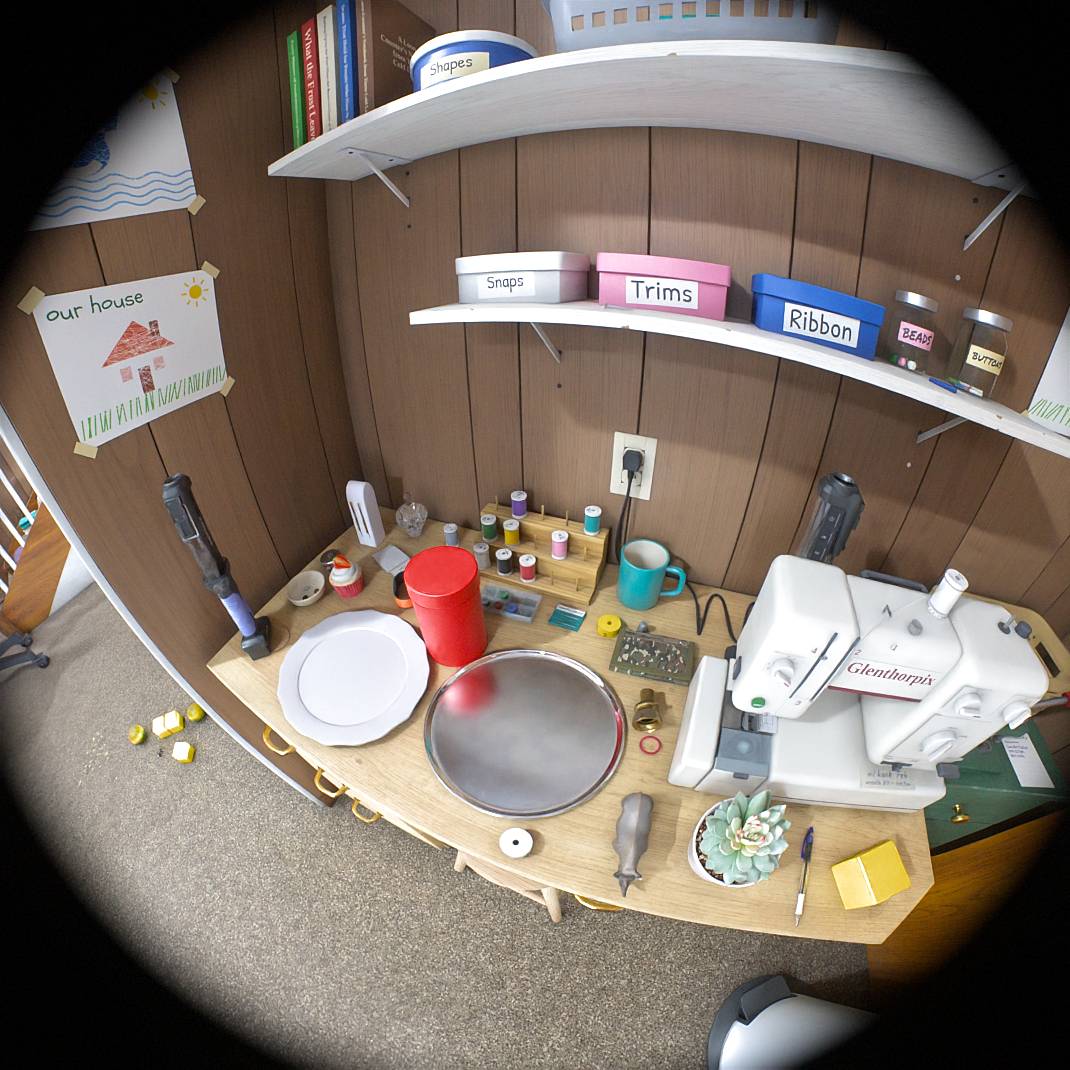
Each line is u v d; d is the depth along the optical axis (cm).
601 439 66.8
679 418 59.6
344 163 41.7
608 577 76.3
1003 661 20.5
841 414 47.8
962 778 33.8
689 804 40.6
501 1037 45.0
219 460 55.3
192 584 53.2
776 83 19.2
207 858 68.8
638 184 41.1
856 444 48.8
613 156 39.5
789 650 29.0
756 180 34.7
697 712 43.6
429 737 49.2
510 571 75.1
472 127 36.6
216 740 103.9
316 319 66.9
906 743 27.8
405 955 60.1
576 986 55.6
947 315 32.0
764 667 31.0
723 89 22.5
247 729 66.4
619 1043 43.3
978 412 24.3
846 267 36.2
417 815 39.8
